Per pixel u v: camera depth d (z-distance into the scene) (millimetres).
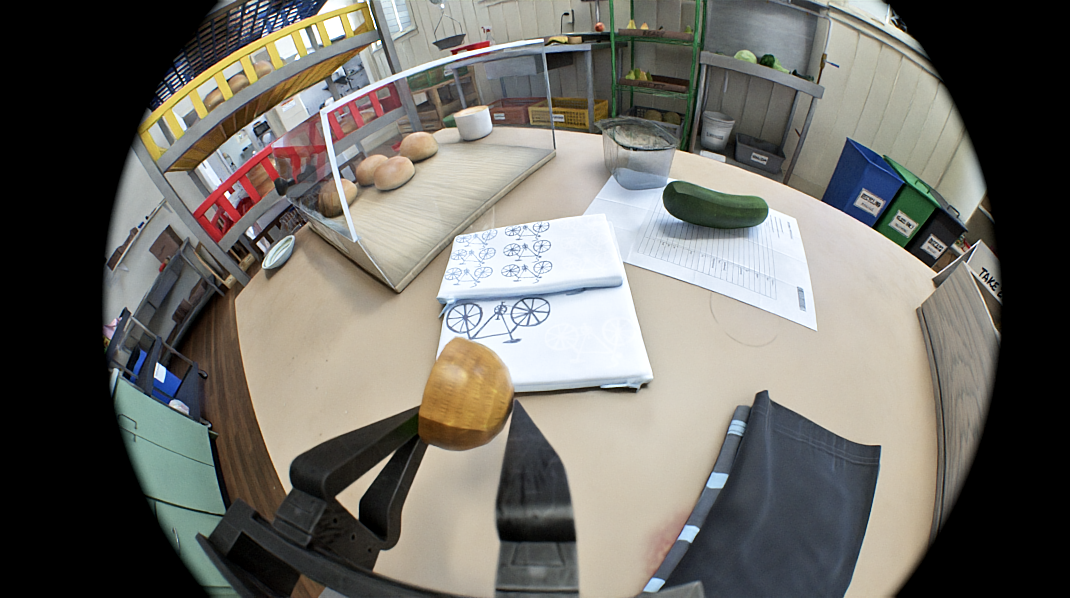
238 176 328
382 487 86
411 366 228
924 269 205
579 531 141
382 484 87
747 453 133
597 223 288
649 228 301
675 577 102
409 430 102
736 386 183
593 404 193
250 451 798
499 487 61
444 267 301
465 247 291
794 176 1505
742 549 99
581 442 178
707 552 104
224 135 362
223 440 814
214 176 1366
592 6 1336
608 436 178
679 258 269
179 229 1253
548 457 74
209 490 479
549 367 201
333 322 273
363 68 3722
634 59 1572
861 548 72
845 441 127
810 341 192
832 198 1186
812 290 224
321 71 494
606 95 1933
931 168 580
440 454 179
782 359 188
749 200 258
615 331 215
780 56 935
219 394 1015
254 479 709
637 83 1397
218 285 1950
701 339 213
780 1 590
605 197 348
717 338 211
